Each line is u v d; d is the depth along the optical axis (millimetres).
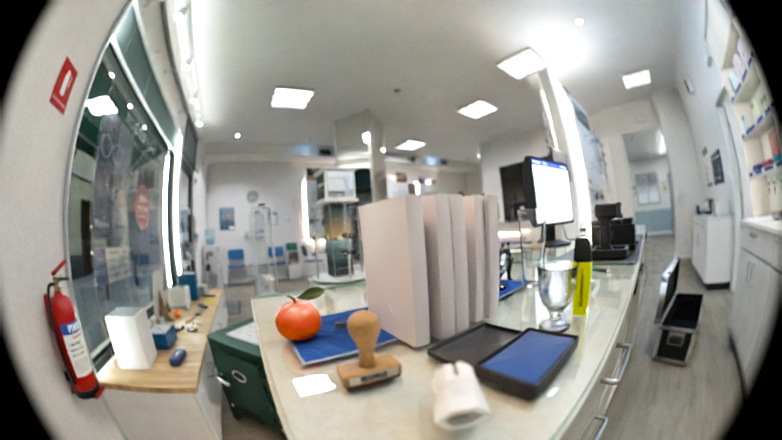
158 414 557
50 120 245
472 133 6022
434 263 320
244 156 5357
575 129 2199
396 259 325
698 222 1544
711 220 1123
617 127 3736
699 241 1495
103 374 471
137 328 713
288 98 3652
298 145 5942
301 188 6496
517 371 183
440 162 8398
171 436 554
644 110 3063
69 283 413
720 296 821
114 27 466
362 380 212
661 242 4158
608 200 3929
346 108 4340
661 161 5066
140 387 546
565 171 1177
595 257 625
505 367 195
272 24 1975
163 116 1770
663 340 825
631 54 1921
